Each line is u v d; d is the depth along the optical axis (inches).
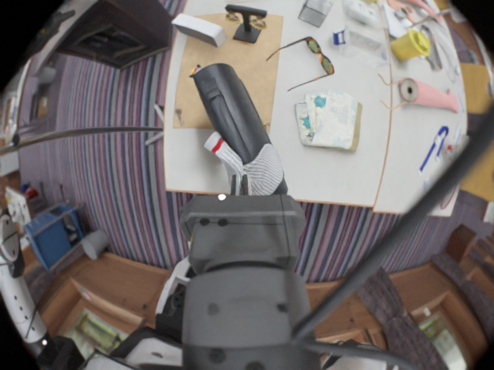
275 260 4.27
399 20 8.40
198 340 2.31
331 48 13.51
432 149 16.87
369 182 19.40
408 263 63.87
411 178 18.91
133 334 8.53
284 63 14.71
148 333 9.05
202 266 4.47
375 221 54.12
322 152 18.29
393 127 16.55
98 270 47.57
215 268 4.16
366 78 14.57
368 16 9.60
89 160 46.23
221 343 2.18
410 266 64.97
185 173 19.36
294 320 2.70
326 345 2.15
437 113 14.53
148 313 39.20
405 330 28.55
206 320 2.57
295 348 2.23
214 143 7.24
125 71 35.19
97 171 48.04
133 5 11.36
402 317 32.73
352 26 11.63
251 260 3.95
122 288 44.72
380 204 20.49
